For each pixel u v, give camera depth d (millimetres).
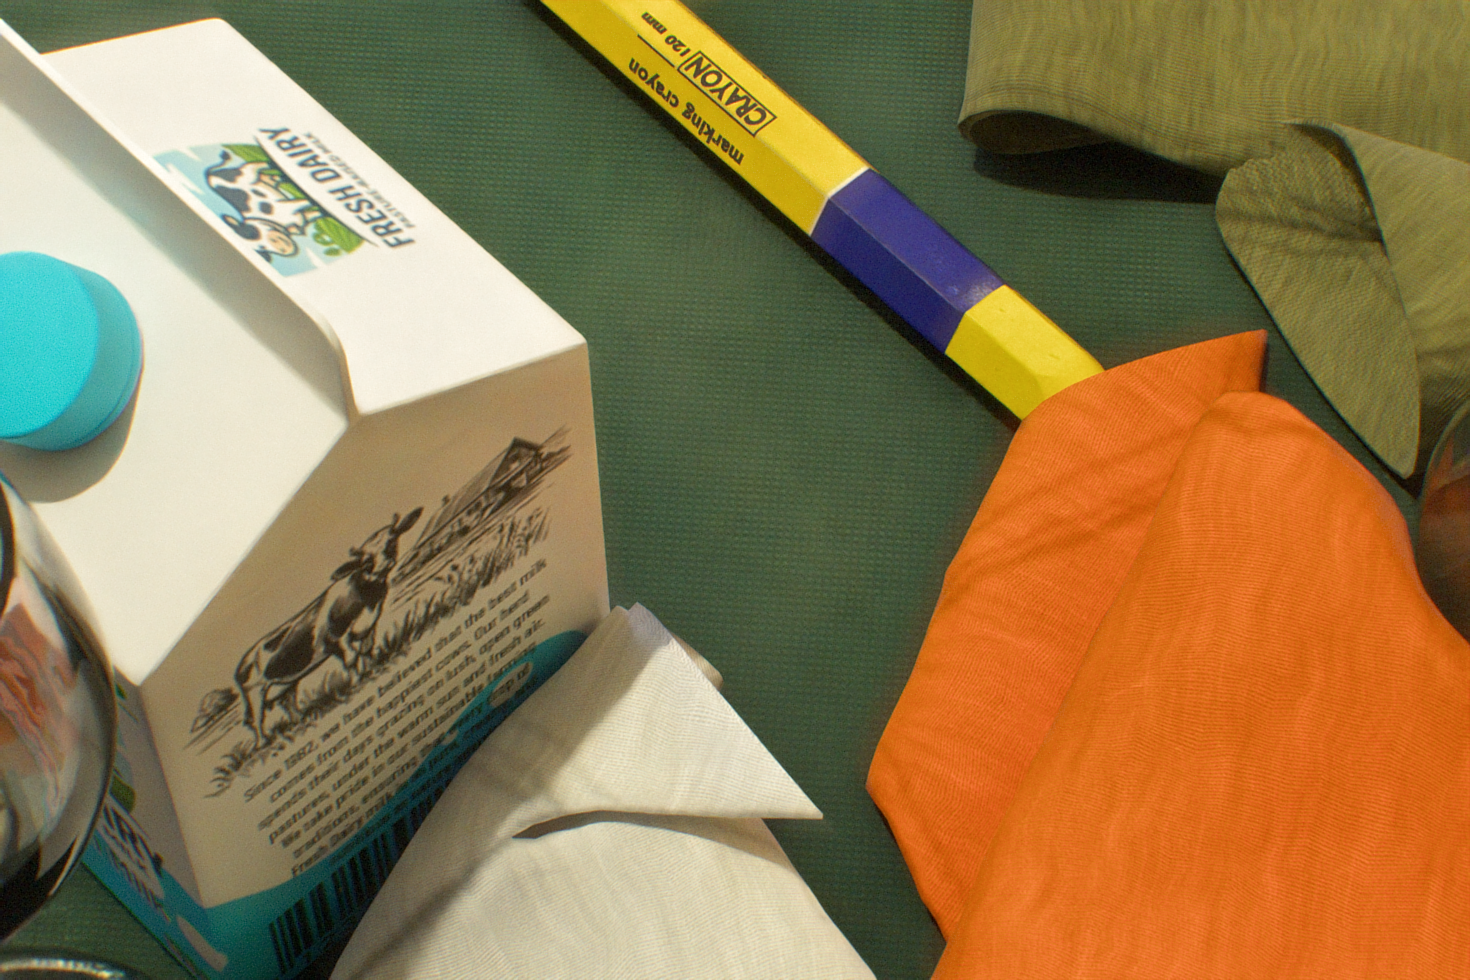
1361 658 456
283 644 414
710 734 440
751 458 509
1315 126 518
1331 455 469
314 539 405
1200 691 459
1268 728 456
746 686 492
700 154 534
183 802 421
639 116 537
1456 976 447
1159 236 526
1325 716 456
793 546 502
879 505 505
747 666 493
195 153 420
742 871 438
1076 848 454
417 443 409
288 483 396
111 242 407
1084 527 491
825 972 433
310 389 396
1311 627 459
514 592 446
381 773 452
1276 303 517
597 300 522
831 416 512
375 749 446
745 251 526
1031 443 496
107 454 404
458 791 451
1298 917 451
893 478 507
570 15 537
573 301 522
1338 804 454
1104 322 519
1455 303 494
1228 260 524
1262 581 461
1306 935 451
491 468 422
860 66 541
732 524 504
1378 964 448
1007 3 524
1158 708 459
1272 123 523
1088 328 519
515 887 441
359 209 423
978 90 521
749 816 434
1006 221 528
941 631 486
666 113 538
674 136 536
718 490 507
